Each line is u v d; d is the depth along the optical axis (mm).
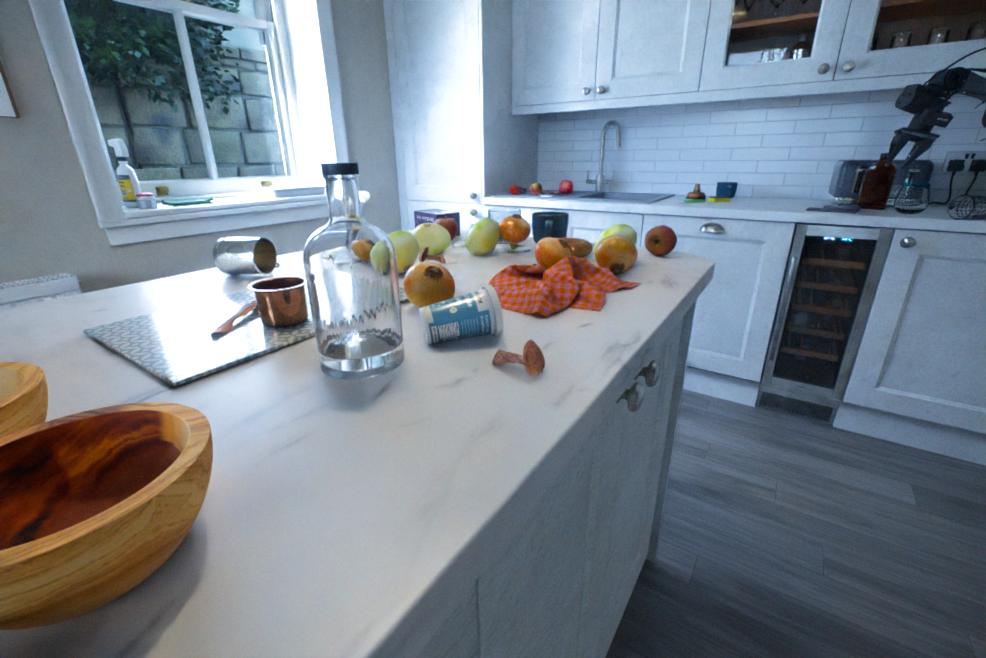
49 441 280
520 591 440
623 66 2208
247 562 258
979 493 1553
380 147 2718
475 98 2389
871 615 1150
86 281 1688
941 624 1126
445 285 653
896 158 1992
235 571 252
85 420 290
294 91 2479
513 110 2599
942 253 1549
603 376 469
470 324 538
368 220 2746
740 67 1942
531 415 400
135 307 708
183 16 2018
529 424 387
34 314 681
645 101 2195
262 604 233
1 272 1500
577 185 2858
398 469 333
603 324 613
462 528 280
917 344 1666
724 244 1931
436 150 2646
